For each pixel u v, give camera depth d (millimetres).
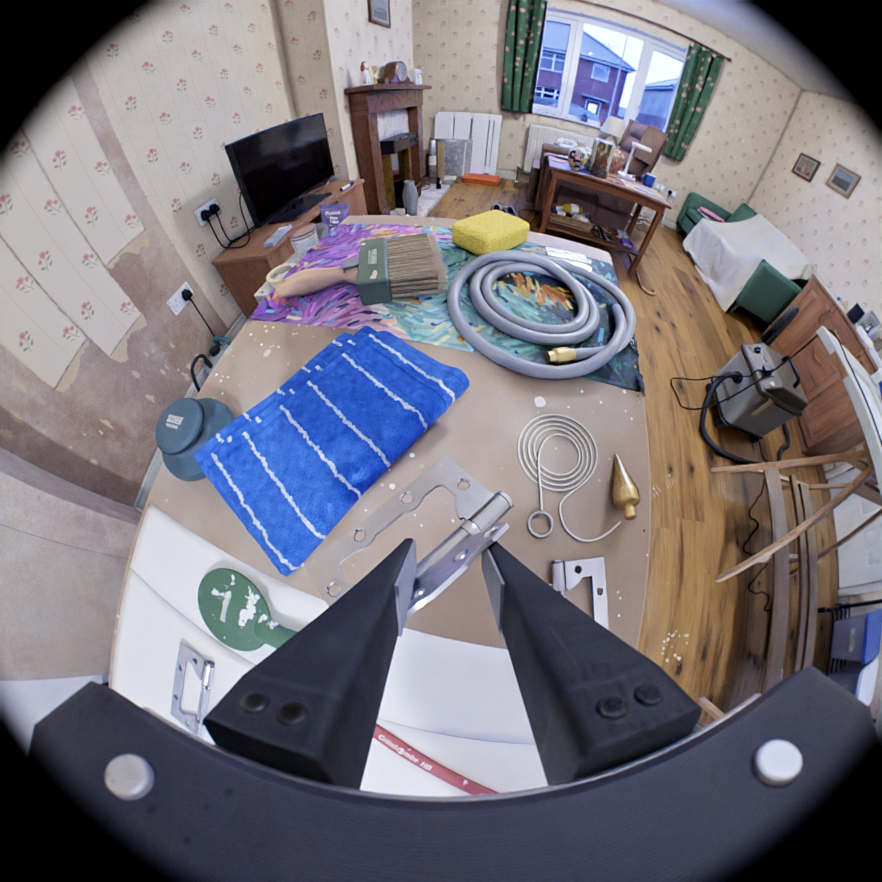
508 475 258
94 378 566
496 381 303
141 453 853
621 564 220
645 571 216
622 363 319
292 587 209
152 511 226
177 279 828
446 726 161
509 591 72
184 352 1003
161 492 237
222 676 162
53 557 296
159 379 895
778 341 1307
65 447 469
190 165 592
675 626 754
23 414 280
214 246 951
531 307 358
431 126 2135
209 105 462
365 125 1106
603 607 199
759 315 1447
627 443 273
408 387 277
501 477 257
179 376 1008
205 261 939
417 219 483
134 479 820
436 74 1536
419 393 269
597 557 224
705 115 1029
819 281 789
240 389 298
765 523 899
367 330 329
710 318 1562
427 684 179
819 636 539
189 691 146
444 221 478
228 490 221
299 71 661
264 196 866
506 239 390
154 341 818
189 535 220
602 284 371
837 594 614
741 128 901
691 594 803
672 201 2099
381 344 304
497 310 334
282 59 553
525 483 255
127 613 167
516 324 326
